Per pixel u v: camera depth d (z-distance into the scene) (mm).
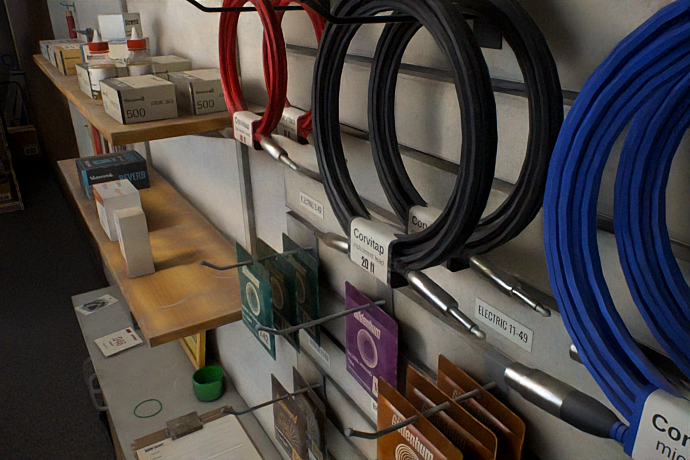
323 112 491
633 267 323
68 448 2501
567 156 281
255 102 915
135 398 1401
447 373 547
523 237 454
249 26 869
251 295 778
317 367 885
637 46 240
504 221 402
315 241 782
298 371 963
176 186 1501
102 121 787
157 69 987
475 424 468
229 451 1229
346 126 683
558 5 380
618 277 387
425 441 472
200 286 983
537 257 446
